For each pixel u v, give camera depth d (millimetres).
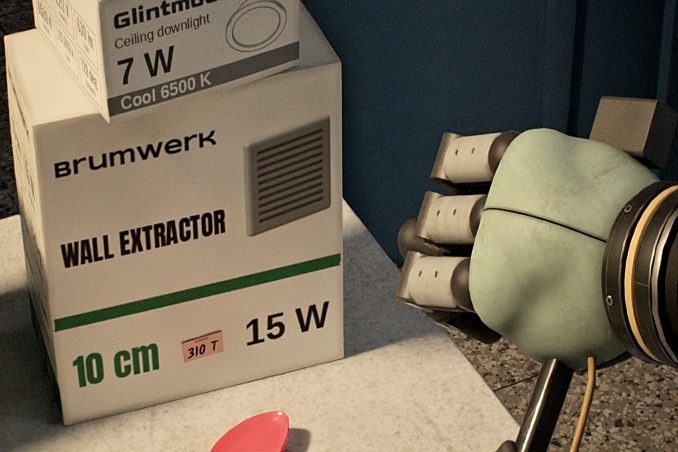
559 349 652
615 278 621
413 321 1003
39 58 898
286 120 894
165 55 841
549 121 2214
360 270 1043
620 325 625
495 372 2226
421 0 2175
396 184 2332
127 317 915
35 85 876
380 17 2223
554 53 2165
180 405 947
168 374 941
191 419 938
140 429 932
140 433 929
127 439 926
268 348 956
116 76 833
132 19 824
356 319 1006
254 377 962
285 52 878
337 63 889
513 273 644
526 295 646
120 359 926
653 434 2126
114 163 871
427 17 2183
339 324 965
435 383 959
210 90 863
